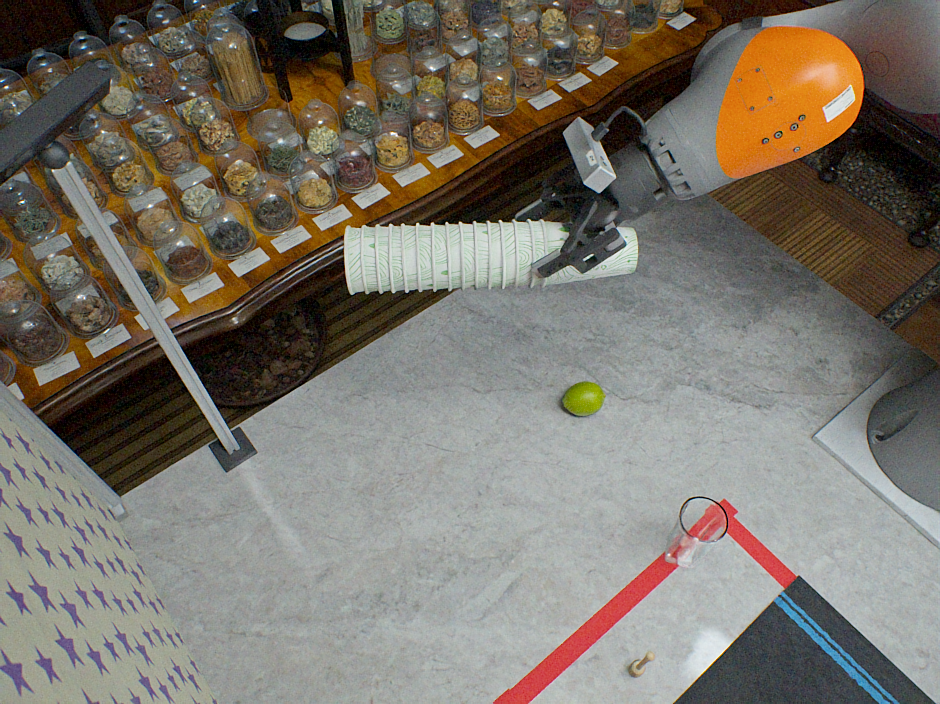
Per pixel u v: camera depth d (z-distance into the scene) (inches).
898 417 46.80
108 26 118.58
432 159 65.75
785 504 46.87
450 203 64.38
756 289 56.48
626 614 43.11
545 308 55.45
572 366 52.60
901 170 109.29
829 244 100.46
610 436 49.53
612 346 53.56
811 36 27.05
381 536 45.69
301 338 89.54
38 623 22.74
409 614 43.10
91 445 83.43
